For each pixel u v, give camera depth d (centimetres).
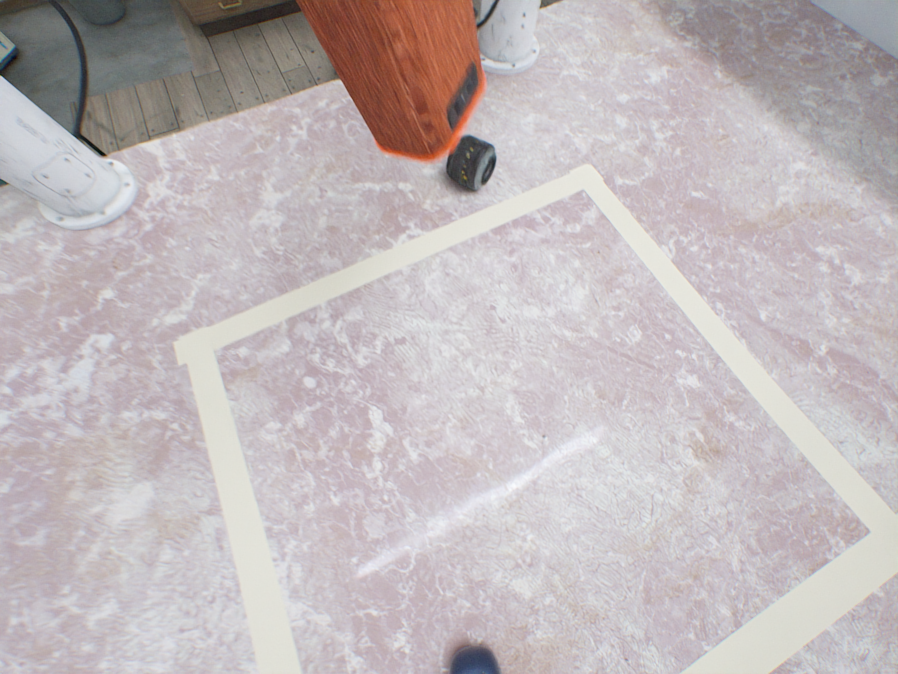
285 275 46.5
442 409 40.0
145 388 41.1
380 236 48.6
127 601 33.7
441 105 17.1
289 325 43.9
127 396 40.8
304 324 43.9
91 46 188.8
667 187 51.4
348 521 35.9
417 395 40.6
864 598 33.4
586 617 32.9
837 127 55.1
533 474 37.4
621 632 32.5
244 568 34.5
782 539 35.1
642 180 51.9
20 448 38.8
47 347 43.1
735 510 36.0
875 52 61.1
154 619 33.2
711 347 42.4
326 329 43.7
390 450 38.4
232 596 33.7
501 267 46.7
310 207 50.5
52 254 47.9
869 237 47.8
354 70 15.4
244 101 174.3
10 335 43.7
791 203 50.0
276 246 48.2
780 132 55.0
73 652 32.4
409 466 37.8
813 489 36.7
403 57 14.2
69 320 44.4
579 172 52.5
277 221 49.7
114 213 49.5
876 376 41.0
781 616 32.9
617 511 36.1
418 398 40.5
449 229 48.9
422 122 17.1
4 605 33.7
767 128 55.3
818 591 33.6
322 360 42.2
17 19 196.9
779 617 32.9
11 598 33.9
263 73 181.7
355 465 37.9
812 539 35.1
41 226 49.6
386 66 14.4
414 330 43.5
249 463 38.0
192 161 53.9
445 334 43.3
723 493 36.6
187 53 187.3
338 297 45.3
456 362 42.0
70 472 37.9
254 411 40.1
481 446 38.5
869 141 53.9
